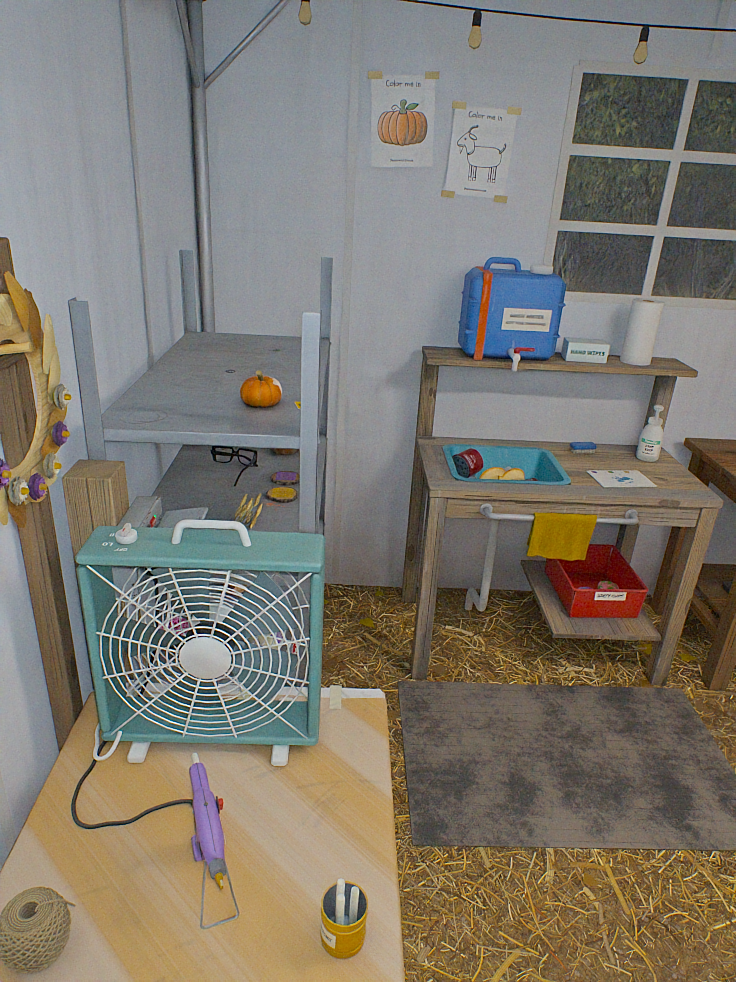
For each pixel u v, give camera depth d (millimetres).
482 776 2190
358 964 946
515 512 2316
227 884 1041
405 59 2280
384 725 1359
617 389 2781
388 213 2482
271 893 1032
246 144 2376
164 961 936
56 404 992
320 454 2112
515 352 2368
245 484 1882
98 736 1286
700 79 2318
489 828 2015
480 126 2359
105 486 1259
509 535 3061
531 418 2828
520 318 2413
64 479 1252
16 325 891
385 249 2534
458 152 2392
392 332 2666
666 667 2607
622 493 2314
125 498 1347
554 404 2803
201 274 2510
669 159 2421
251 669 1193
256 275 2564
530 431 2852
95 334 1502
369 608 3012
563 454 2621
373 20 2233
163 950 949
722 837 2030
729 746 2374
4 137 1075
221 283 2570
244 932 977
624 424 2847
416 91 2310
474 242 2525
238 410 1459
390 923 1000
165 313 2090
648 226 2515
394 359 2709
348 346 2683
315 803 1183
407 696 2508
